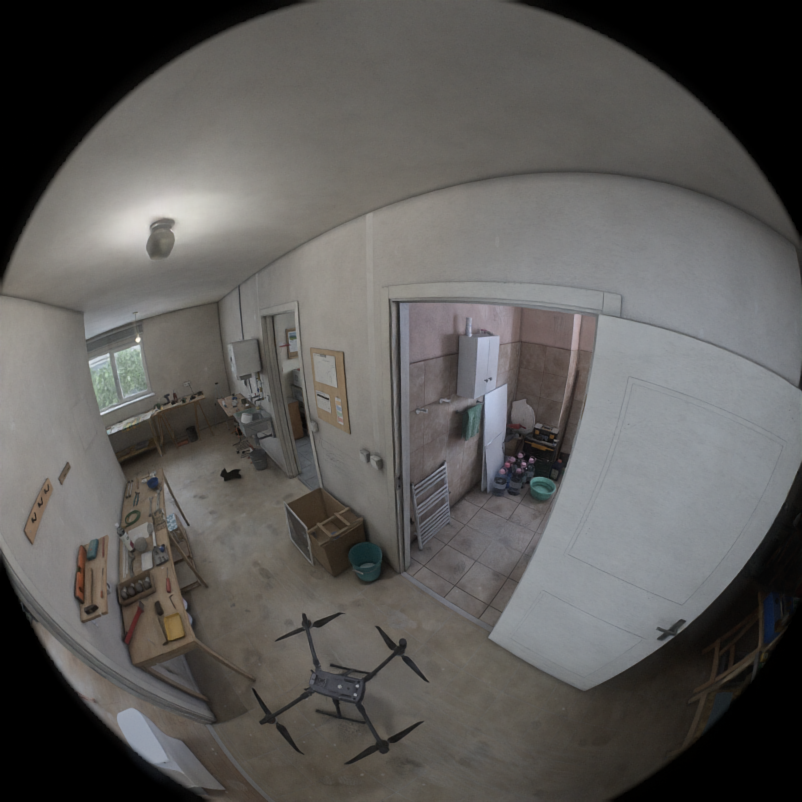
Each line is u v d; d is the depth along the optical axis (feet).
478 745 2.161
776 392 0.614
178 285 5.730
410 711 3.089
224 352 14.556
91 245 1.021
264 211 2.783
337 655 4.290
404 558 6.449
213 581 5.492
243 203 2.305
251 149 1.216
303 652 4.221
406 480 5.540
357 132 1.350
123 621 1.700
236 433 13.528
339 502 7.675
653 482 1.908
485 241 2.646
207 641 3.699
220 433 14.500
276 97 0.645
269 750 1.581
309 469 11.369
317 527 6.361
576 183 1.650
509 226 2.382
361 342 4.718
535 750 1.702
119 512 3.976
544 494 8.965
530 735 2.117
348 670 3.961
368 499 6.343
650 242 1.430
